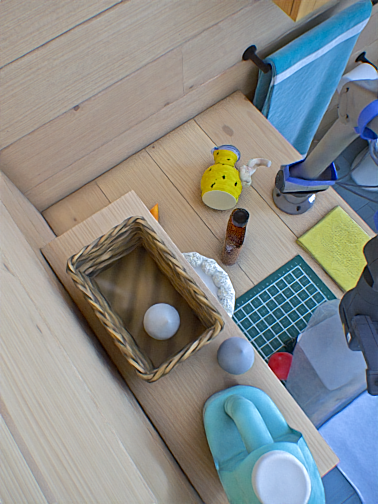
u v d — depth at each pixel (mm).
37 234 723
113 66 805
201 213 1051
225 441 417
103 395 389
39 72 711
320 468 512
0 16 592
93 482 230
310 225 1030
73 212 1064
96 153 1008
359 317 636
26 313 328
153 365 548
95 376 410
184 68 944
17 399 209
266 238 1024
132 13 728
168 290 583
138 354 524
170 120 1088
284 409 535
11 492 152
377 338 608
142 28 771
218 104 1151
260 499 285
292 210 1031
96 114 890
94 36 719
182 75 960
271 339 944
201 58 952
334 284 982
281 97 1155
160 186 1079
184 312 572
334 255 993
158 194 1072
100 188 1084
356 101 573
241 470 321
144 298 580
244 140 1113
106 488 242
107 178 1091
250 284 989
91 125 909
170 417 537
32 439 195
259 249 1016
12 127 776
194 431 530
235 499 340
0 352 228
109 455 288
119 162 1105
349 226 1016
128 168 1099
